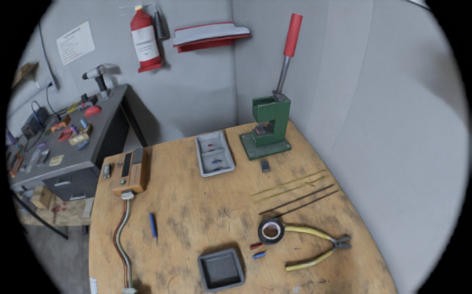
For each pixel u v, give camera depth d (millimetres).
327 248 294
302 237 320
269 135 476
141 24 690
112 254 281
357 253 271
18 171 422
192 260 294
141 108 1156
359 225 317
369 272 231
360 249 276
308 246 304
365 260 254
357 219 329
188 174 452
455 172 102
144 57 819
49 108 811
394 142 227
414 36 128
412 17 113
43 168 457
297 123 565
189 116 1336
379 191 274
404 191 210
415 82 159
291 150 499
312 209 364
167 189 418
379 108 247
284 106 421
